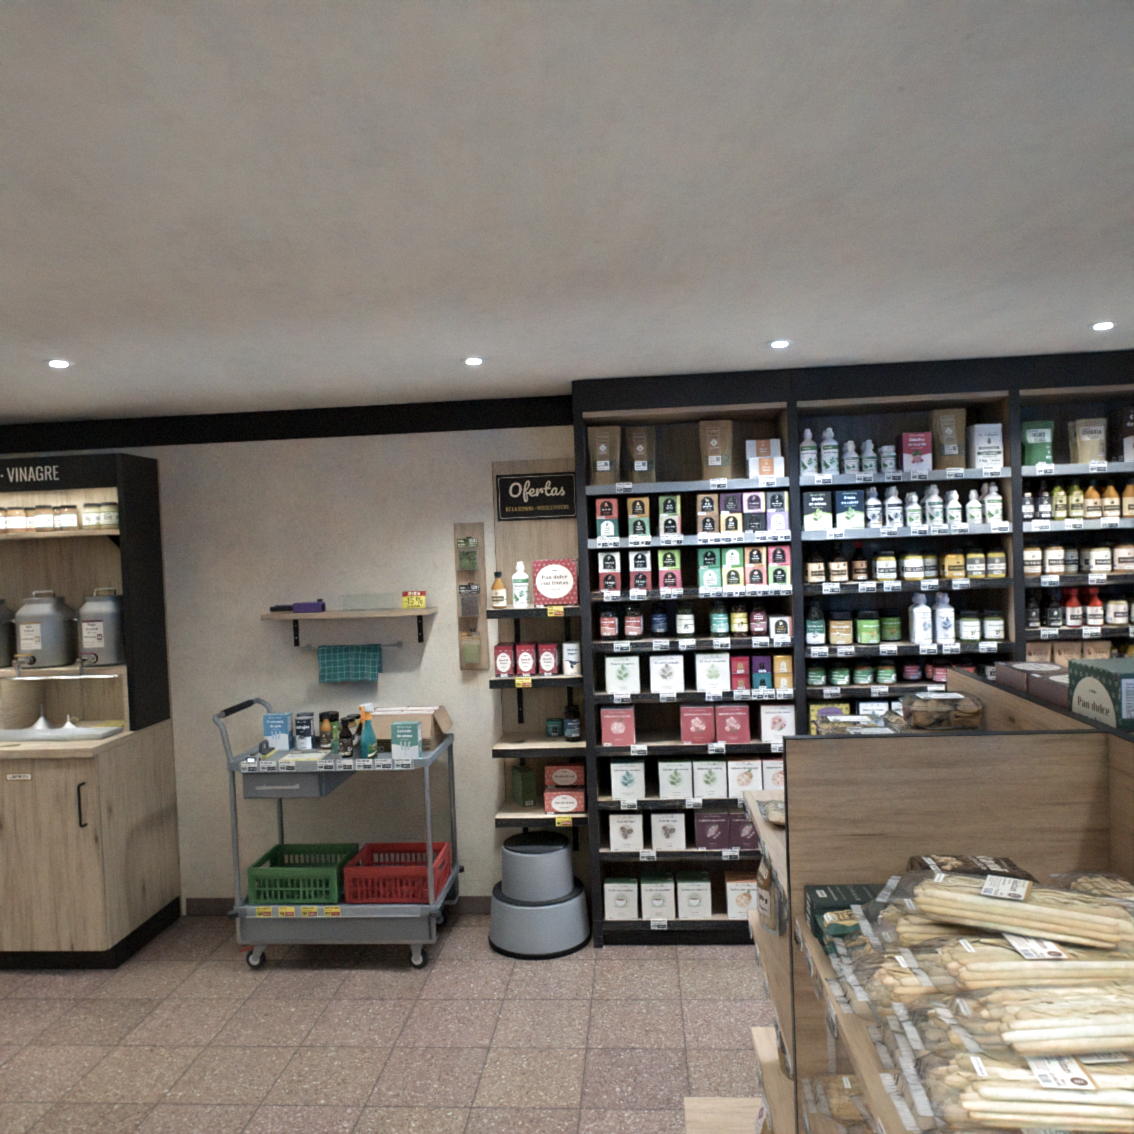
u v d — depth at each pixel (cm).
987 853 147.2
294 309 240.8
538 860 361.6
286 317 248.5
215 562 409.0
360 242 191.1
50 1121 264.9
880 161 160.0
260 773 352.1
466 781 402.8
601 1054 288.5
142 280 211.0
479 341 286.1
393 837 406.3
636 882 364.6
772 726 357.9
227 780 411.7
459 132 142.6
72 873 355.8
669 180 164.8
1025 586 379.9
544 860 362.0
